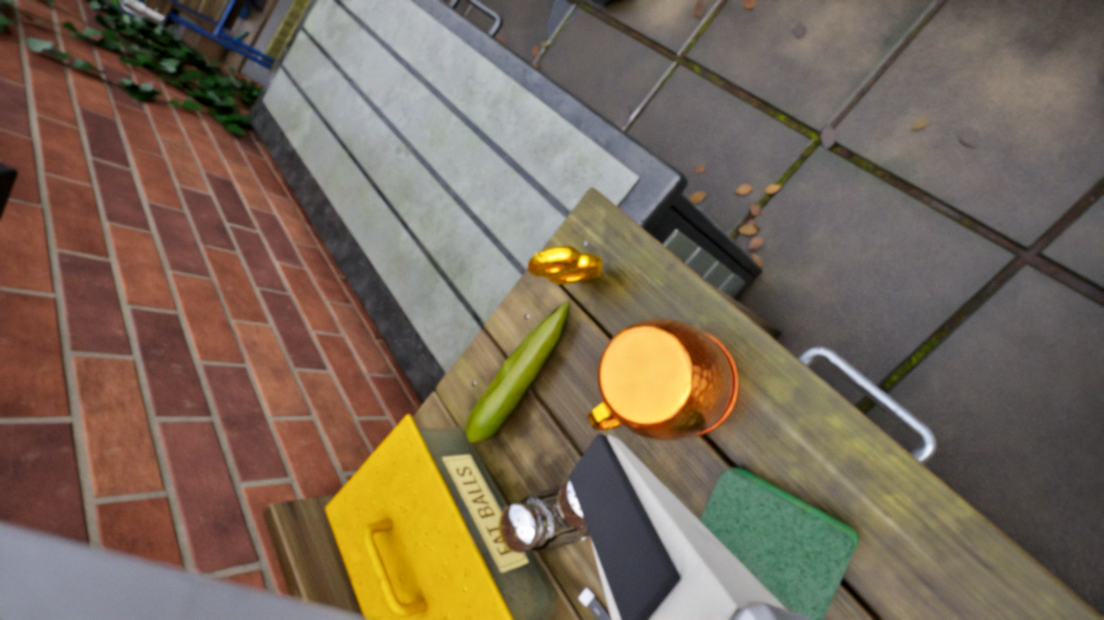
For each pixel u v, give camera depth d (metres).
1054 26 1.017
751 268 1.163
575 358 0.531
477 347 0.606
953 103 1.088
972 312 1.014
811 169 1.219
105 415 0.639
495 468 0.563
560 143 0.865
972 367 0.999
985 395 0.981
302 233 1.340
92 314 0.744
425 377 0.952
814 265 1.181
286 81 1.427
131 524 0.562
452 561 0.470
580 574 0.489
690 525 0.070
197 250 1.011
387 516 0.524
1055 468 0.914
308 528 0.595
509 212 0.901
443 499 0.488
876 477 0.376
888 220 1.116
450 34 1.072
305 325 1.044
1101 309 0.915
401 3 1.187
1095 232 0.936
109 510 0.560
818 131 1.226
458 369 0.616
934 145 1.094
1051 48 1.014
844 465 0.388
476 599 0.449
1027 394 0.950
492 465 0.566
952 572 0.345
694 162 1.385
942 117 1.094
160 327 0.802
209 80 1.734
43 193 0.876
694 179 1.377
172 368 0.756
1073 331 0.930
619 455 0.084
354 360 1.049
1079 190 0.958
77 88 1.206
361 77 1.227
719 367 0.397
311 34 1.395
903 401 1.049
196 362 0.796
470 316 0.912
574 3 1.716
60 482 0.552
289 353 0.942
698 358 0.382
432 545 0.486
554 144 0.872
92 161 1.027
